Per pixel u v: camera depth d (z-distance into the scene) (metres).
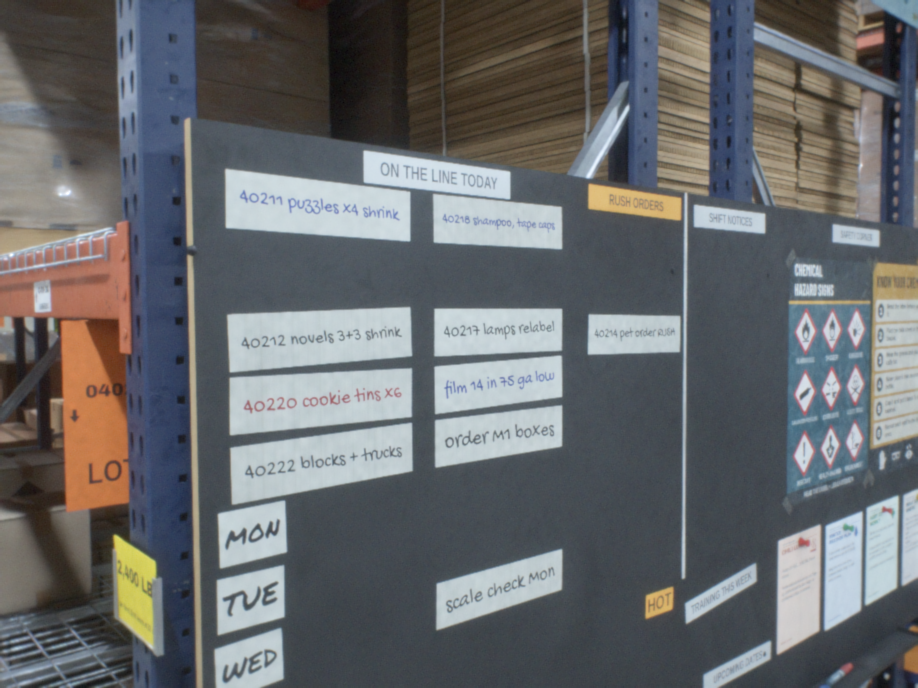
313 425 1.078
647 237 1.548
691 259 1.647
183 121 1.013
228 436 1.000
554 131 2.210
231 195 0.992
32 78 2.154
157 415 1.003
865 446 2.225
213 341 0.983
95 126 2.261
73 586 2.760
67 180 2.218
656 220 1.565
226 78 2.509
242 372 1.010
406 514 1.186
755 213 1.804
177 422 1.020
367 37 2.884
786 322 1.914
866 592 2.259
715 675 1.755
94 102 2.257
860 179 6.272
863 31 6.251
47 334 5.505
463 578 1.263
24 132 2.146
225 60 2.505
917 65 6.930
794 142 2.470
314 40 2.705
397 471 1.172
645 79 1.628
